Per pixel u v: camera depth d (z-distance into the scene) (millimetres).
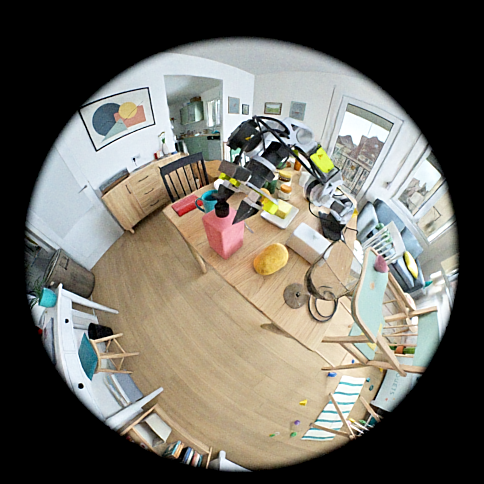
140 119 537
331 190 251
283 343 808
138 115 472
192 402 451
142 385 433
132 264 1131
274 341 822
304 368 655
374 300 270
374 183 976
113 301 851
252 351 779
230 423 339
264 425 318
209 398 502
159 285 1035
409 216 636
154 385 475
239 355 758
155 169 1063
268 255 300
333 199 289
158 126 805
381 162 654
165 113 700
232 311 959
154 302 939
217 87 1074
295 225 455
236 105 1164
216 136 1990
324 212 527
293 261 369
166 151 1126
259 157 188
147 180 1079
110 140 450
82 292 639
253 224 446
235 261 364
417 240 559
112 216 1145
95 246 988
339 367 437
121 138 554
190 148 2860
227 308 971
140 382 446
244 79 666
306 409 376
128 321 781
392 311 758
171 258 1202
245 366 704
